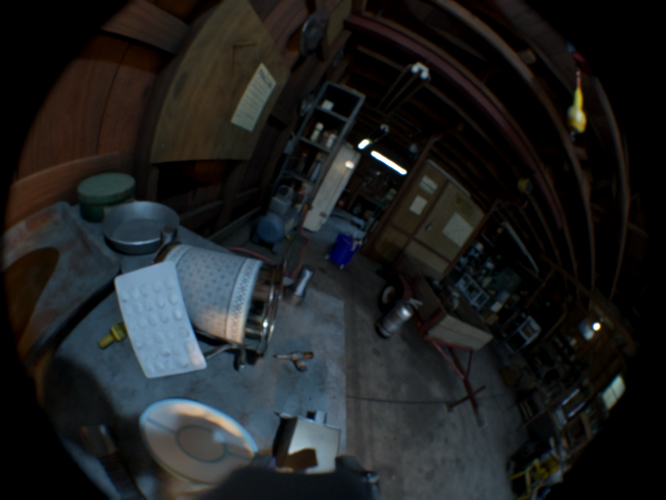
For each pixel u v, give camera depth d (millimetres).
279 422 125
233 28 204
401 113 2466
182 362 107
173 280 115
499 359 2385
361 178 6116
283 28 413
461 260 6618
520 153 1008
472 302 4258
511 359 2662
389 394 1120
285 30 435
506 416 1115
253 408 127
